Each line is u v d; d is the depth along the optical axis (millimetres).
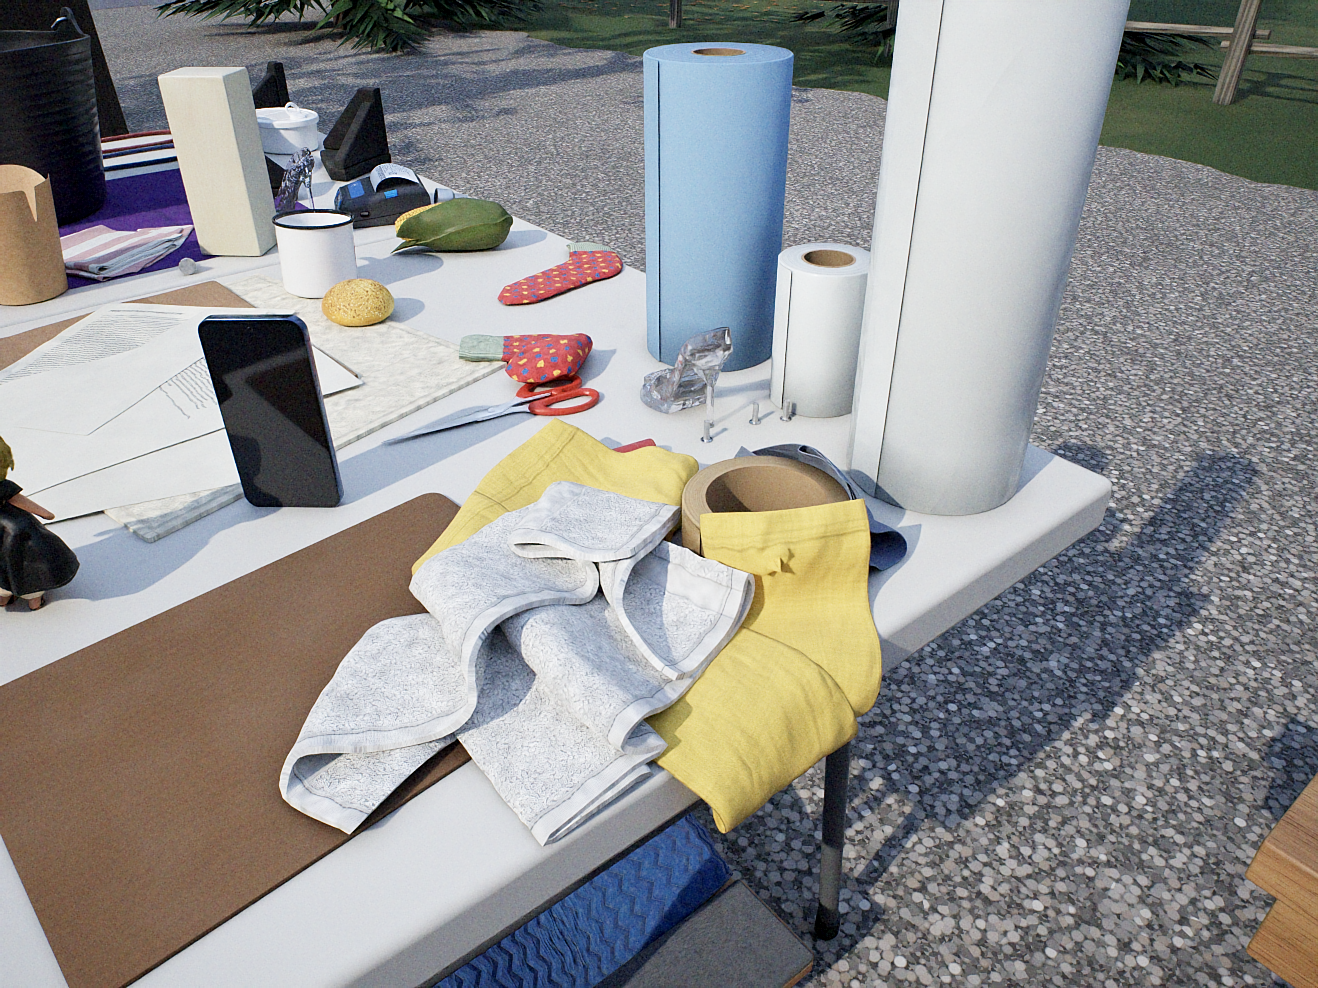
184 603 581
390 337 923
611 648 523
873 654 549
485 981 958
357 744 460
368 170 1478
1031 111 515
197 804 452
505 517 609
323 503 675
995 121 520
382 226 1243
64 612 579
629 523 596
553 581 564
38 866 422
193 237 1211
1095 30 498
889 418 646
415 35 8700
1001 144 526
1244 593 1744
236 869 422
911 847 1287
